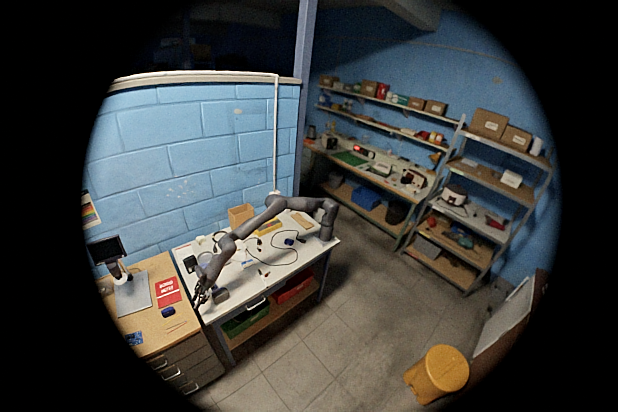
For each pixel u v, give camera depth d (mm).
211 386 1296
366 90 2762
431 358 1320
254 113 1251
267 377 1428
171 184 1102
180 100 941
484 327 1864
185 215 1248
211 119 1093
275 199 1053
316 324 1837
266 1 2822
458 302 2185
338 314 1944
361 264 2501
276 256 1363
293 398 1333
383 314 1994
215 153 1202
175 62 2277
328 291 2141
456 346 1761
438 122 2437
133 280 1016
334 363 1578
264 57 4451
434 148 2571
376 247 2780
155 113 890
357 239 2861
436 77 2282
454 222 2655
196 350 999
